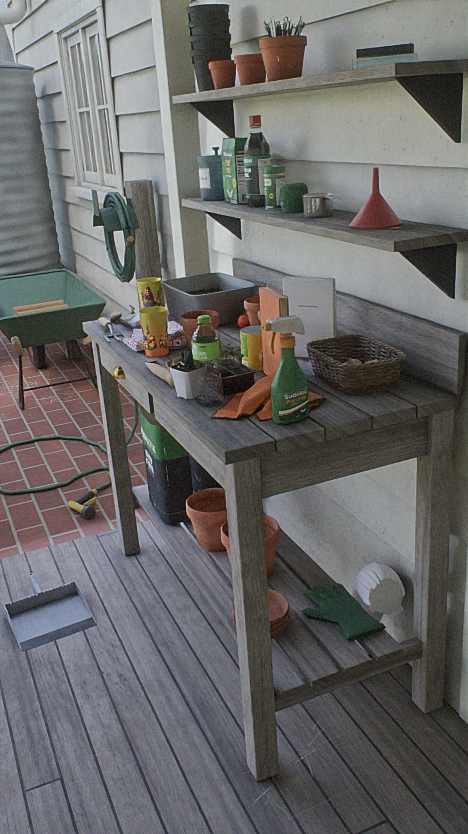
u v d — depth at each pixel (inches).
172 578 105.77
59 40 177.55
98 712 82.64
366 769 73.12
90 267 199.19
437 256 63.41
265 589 65.61
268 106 91.37
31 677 88.65
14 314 179.81
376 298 77.35
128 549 111.81
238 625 67.75
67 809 71.17
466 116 60.73
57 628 96.70
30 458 147.66
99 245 185.15
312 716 79.97
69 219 209.90
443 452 68.84
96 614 99.19
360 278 79.64
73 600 102.24
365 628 76.87
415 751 74.74
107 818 69.95
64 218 215.81
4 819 70.61
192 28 89.61
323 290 76.80
